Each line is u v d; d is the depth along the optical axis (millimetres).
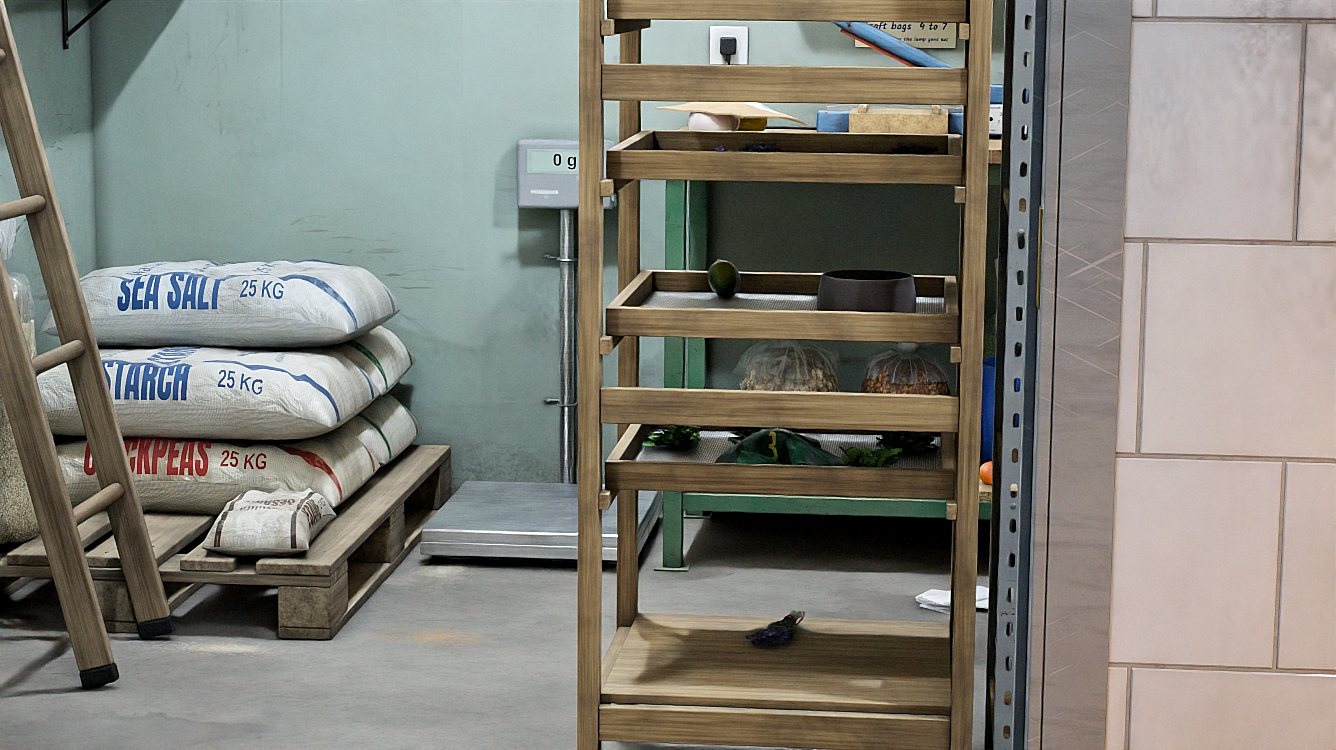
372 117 5840
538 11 5765
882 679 3773
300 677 4507
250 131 5874
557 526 5364
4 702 4339
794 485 3624
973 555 3580
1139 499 1793
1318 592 1791
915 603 5069
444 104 5819
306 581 4740
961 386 3545
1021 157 3488
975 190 3501
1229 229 1758
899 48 5427
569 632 4826
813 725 3645
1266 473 1781
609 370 5876
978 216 3506
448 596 5093
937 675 3797
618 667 3825
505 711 4312
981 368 3538
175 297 5295
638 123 3999
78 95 5806
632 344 4050
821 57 5717
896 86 3494
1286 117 1743
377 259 5890
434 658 4637
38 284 5575
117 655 4639
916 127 5225
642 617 4120
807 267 5793
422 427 5941
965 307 3527
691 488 3639
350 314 5273
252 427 5077
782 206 5777
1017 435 3547
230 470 5098
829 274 3719
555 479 5928
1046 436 1790
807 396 3573
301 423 5051
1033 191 1809
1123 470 1791
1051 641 1812
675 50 5747
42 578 5213
